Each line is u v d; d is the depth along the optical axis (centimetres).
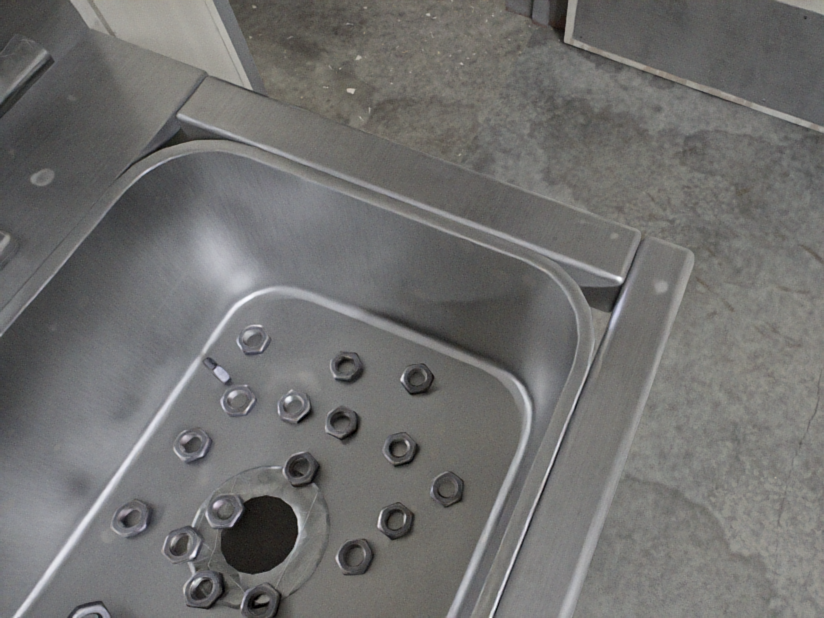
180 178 38.1
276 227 42.2
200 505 41.5
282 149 37.4
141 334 40.3
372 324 46.9
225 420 43.7
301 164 37.0
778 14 130.3
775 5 129.1
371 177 36.9
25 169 36.3
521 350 42.4
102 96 38.5
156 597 39.4
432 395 44.9
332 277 44.9
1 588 37.5
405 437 43.0
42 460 36.9
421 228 36.2
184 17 47.7
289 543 40.7
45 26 38.1
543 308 37.1
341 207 37.5
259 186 39.1
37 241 34.5
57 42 39.1
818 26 129.1
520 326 40.3
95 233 35.2
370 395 44.7
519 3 159.5
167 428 43.4
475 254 36.2
